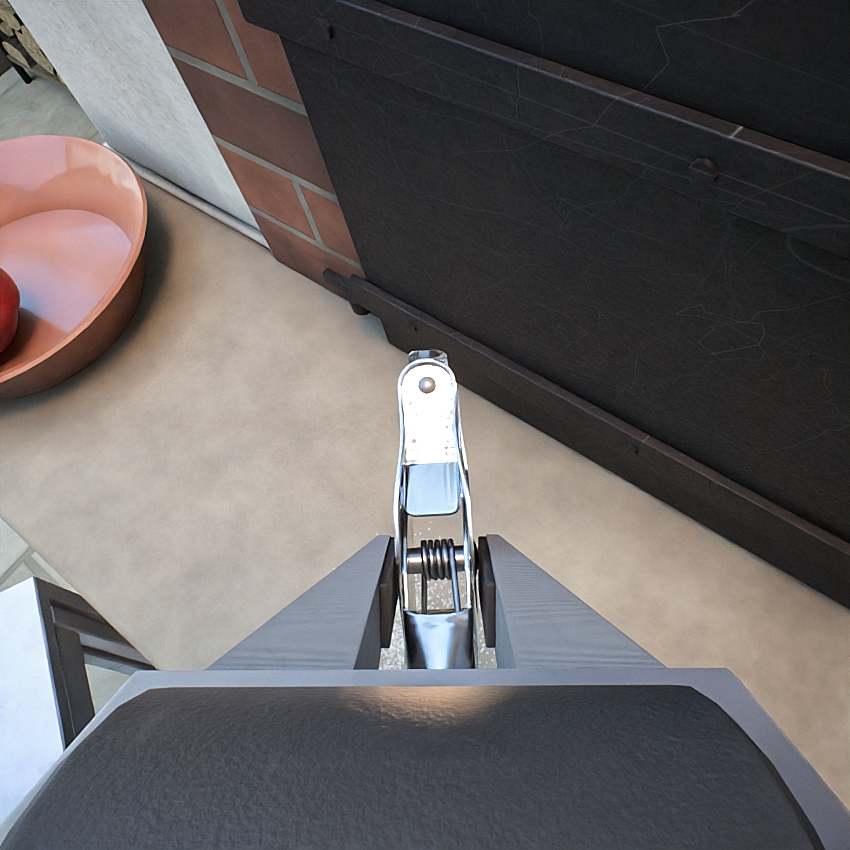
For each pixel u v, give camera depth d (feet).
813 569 1.177
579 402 1.211
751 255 0.726
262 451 1.539
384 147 0.993
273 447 1.540
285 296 1.734
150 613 1.403
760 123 0.604
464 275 1.137
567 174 0.803
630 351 1.007
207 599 1.400
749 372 0.876
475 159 0.886
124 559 1.466
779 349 0.810
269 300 1.735
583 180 0.794
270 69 1.107
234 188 1.672
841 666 1.186
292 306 1.716
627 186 0.759
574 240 0.889
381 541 0.548
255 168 1.430
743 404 0.937
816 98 0.558
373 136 0.989
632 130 0.671
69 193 1.925
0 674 1.749
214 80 1.249
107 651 2.195
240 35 1.085
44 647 1.766
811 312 0.735
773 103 0.583
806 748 1.138
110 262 1.836
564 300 1.011
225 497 1.500
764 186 0.627
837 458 0.901
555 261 0.950
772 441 0.961
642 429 1.168
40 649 1.765
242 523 1.466
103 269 1.828
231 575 1.416
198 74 1.269
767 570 1.275
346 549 1.407
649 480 1.306
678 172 0.676
